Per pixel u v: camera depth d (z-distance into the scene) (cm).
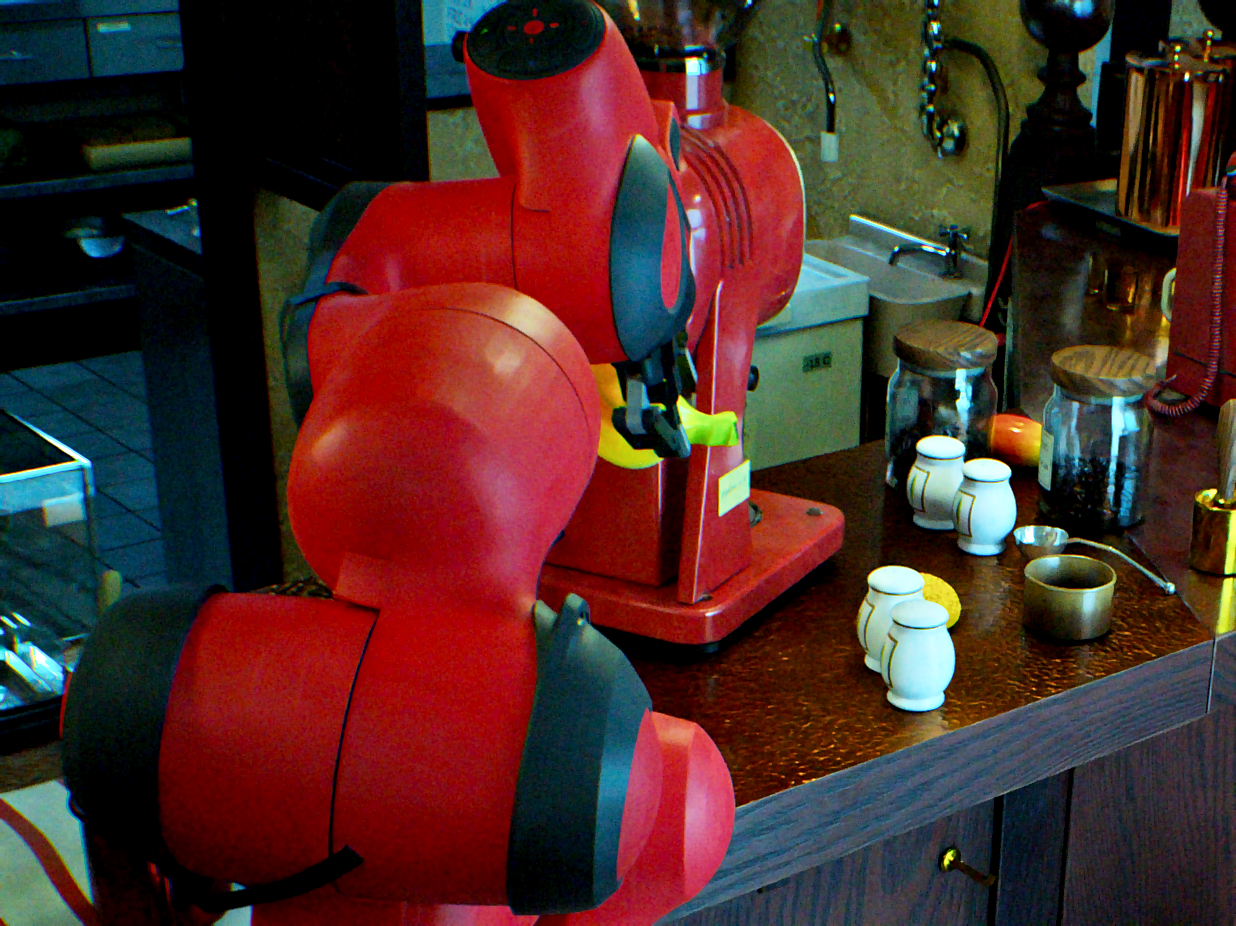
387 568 89.0
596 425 100.3
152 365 368.8
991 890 219.7
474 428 89.4
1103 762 223.9
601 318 118.1
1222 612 197.8
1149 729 191.2
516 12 118.7
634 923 123.0
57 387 526.6
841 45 354.6
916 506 208.0
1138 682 187.9
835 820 168.7
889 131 353.8
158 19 521.5
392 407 88.6
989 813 215.8
